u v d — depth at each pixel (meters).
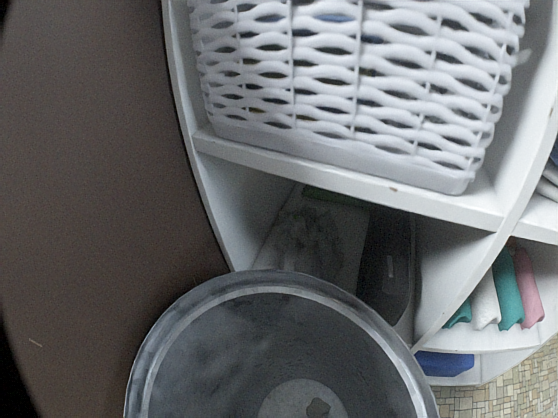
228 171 0.312
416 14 0.107
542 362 0.388
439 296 0.269
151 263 0.192
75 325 0.060
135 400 0.093
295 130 0.180
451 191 0.164
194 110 0.220
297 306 0.278
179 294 0.244
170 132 0.211
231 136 0.207
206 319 0.230
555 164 0.151
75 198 0.084
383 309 0.285
